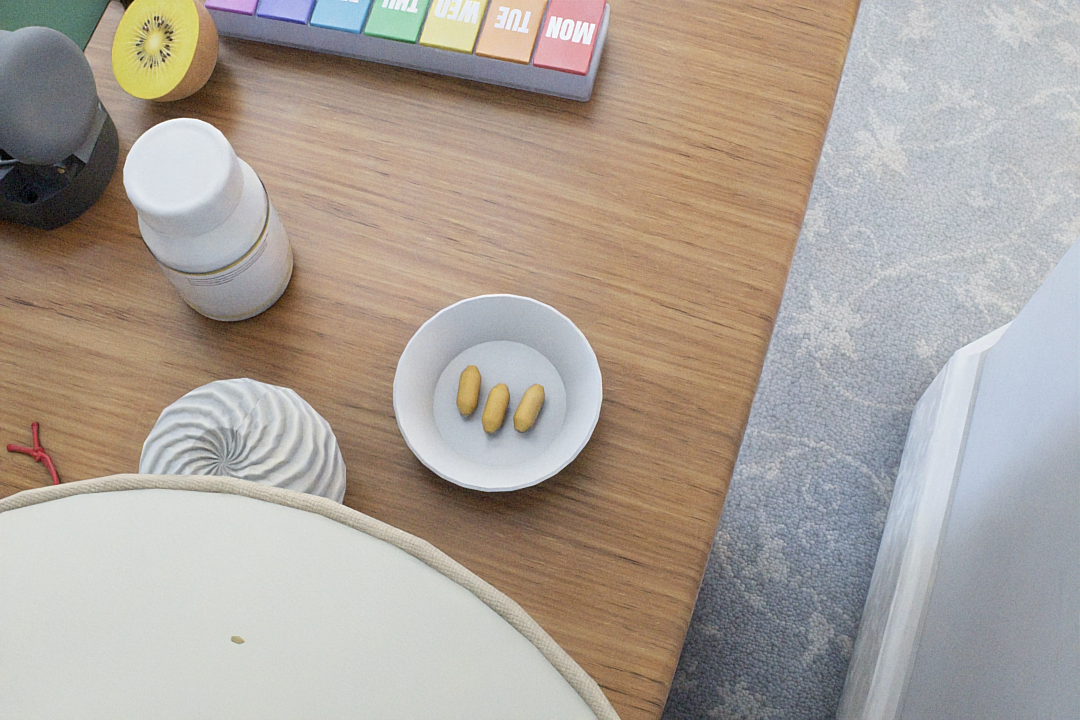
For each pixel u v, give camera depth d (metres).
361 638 0.225
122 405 0.565
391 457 0.555
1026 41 1.472
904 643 1.075
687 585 0.534
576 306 0.575
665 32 0.622
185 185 0.491
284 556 0.244
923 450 1.193
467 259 0.584
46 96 0.531
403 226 0.590
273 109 0.613
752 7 0.626
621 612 0.531
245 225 0.518
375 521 0.269
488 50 0.591
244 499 0.268
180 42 0.583
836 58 0.615
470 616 0.254
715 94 0.610
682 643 0.529
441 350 0.560
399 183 0.598
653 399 0.560
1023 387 0.961
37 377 0.571
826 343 1.353
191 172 0.492
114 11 0.635
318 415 0.516
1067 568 0.718
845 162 1.423
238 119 0.612
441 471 0.531
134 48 0.592
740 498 1.301
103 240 0.592
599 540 0.541
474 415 0.556
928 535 1.108
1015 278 1.372
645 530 0.542
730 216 0.588
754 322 0.571
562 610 0.531
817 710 1.229
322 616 0.226
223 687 0.193
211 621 0.210
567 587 0.535
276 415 0.493
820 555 1.279
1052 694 0.674
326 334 0.574
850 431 1.321
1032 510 0.833
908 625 1.080
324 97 0.614
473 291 0.579
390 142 0.605
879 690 1.072
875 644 1.136
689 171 0.596
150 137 0.498
